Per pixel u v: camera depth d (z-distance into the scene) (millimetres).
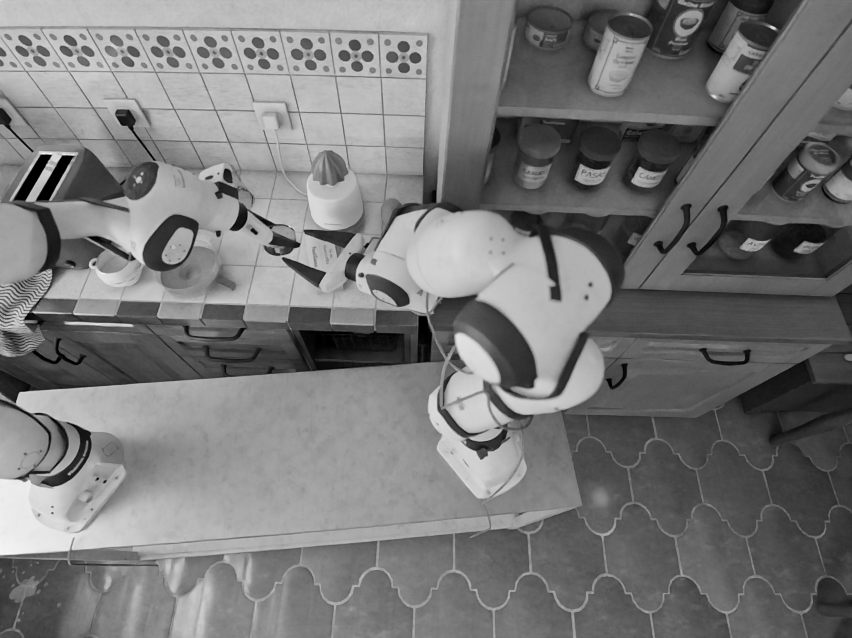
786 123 785
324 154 1103
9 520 1025
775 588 1690
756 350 1315
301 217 1305
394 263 838
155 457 1096
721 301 1263
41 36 1025
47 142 1299
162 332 1329
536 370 500
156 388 1174
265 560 1710
